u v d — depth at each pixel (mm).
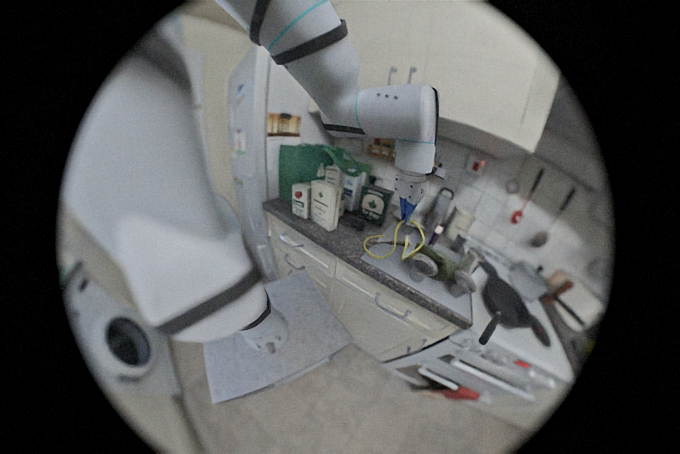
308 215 572
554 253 246
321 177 700
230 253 92
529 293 269
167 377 298
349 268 486
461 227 524
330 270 564
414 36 163
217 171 905
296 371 278
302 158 528
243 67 313
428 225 666
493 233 500
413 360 475
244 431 289
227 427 274
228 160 940
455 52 139
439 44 147
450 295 318
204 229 75
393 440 318
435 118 178
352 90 152
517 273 347
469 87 184
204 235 75
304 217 570
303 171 578
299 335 371
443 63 183
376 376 702
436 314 306
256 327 238
